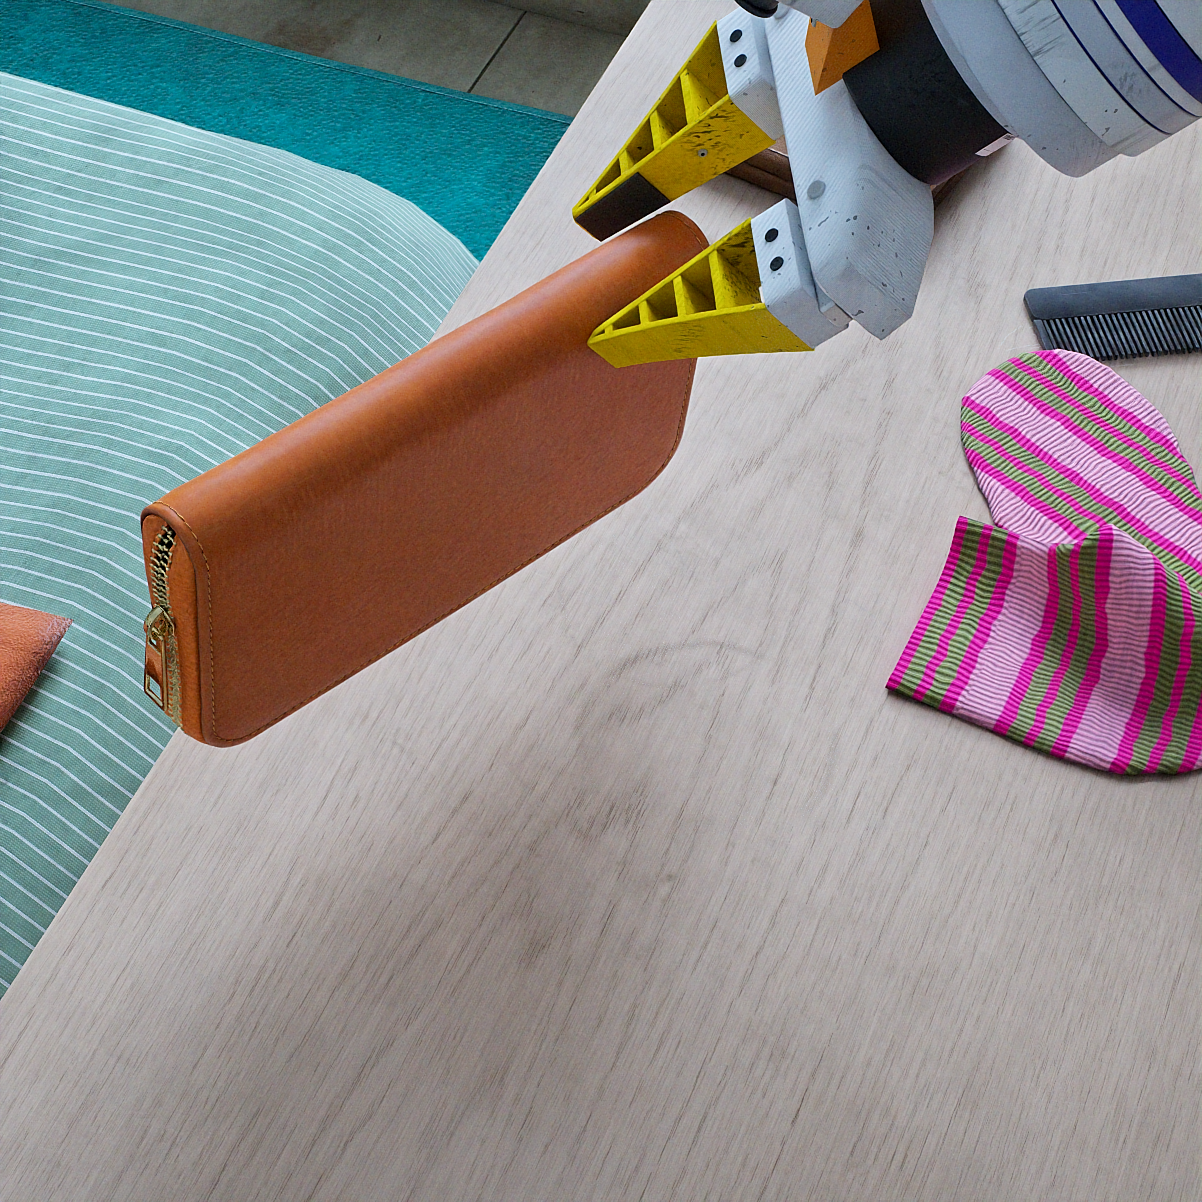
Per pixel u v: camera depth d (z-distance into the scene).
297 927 0.798
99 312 1.238
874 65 0.719
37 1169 0.740
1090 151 0.710
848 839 0.827
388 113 2.271
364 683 0.863
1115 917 0.810
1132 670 0.866
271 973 0.787
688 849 0.822
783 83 0.752
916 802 0.837
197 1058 0.766
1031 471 0.932
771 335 0.737
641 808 0.832
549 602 0.889
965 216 1.032
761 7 0.709
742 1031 0.778
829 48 0.715
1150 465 0.936
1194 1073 0.773
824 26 0.719
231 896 0.805
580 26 2.380
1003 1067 0.773
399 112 2.272
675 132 0.805
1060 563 0.871
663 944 0.798
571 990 0.786
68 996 0.779
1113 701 0.863
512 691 0.863
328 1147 0.748
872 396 0.962
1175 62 0.680
